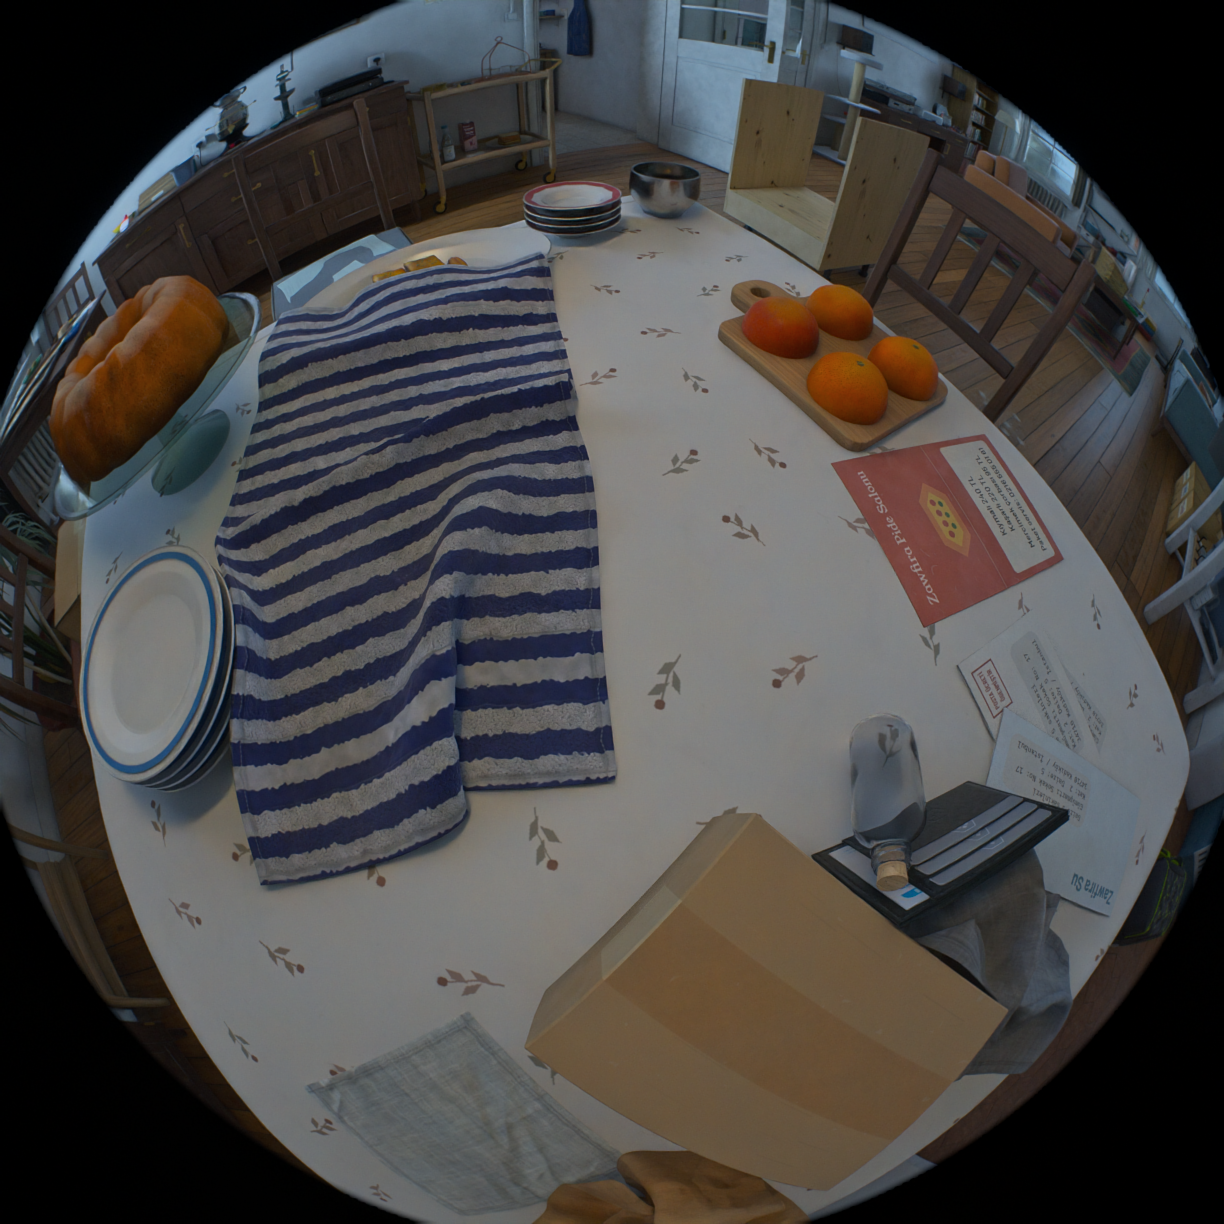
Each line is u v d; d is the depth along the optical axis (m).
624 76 2.335
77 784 0.873
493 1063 0.209
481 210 2.015
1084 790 0.264
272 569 0.329
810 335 0.396
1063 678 0.304
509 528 0.335
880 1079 0.140
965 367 1.602
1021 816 0.197
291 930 0.234
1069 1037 0.586
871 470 0.377
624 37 1.968
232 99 0.737
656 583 0.333
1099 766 0.273
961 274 2.013
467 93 1.680
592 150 2.476
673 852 0.266
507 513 0.334
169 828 0.249
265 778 0.262
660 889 0.227
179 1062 0.451
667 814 0.275
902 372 0.385
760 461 0.377
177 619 0.265
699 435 0.386
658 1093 0.145
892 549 0.347
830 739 0.293
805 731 0.295
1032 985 0.187
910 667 0.312
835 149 2.866
